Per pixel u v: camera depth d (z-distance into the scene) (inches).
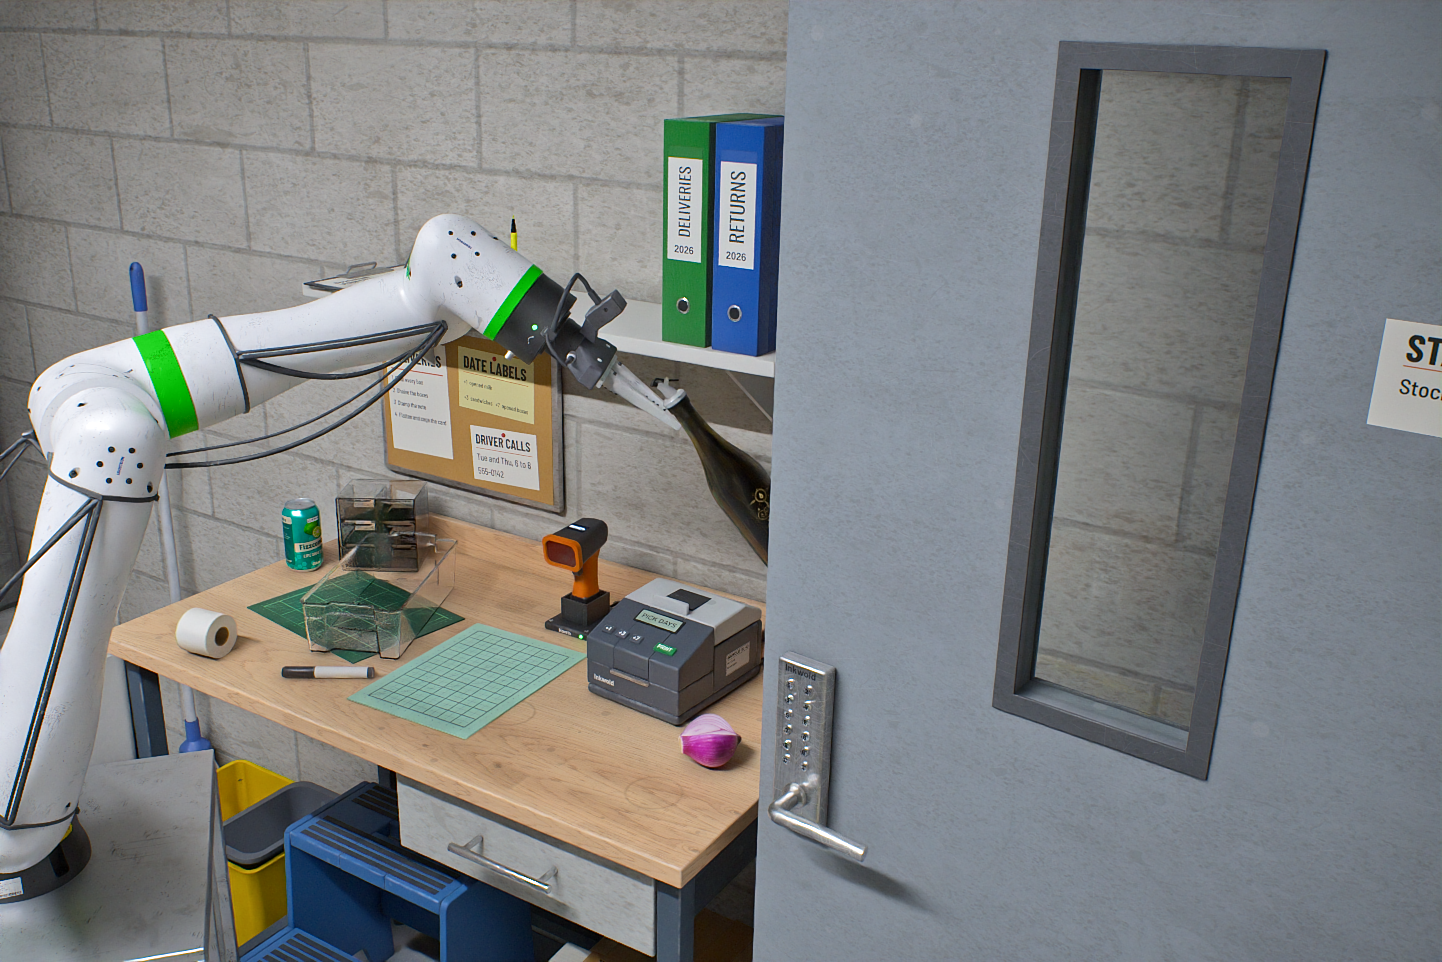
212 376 59.40
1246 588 44.80
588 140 81.81
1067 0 43.56
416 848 73.24
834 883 59.95
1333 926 45.85
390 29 87.80
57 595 52.39
